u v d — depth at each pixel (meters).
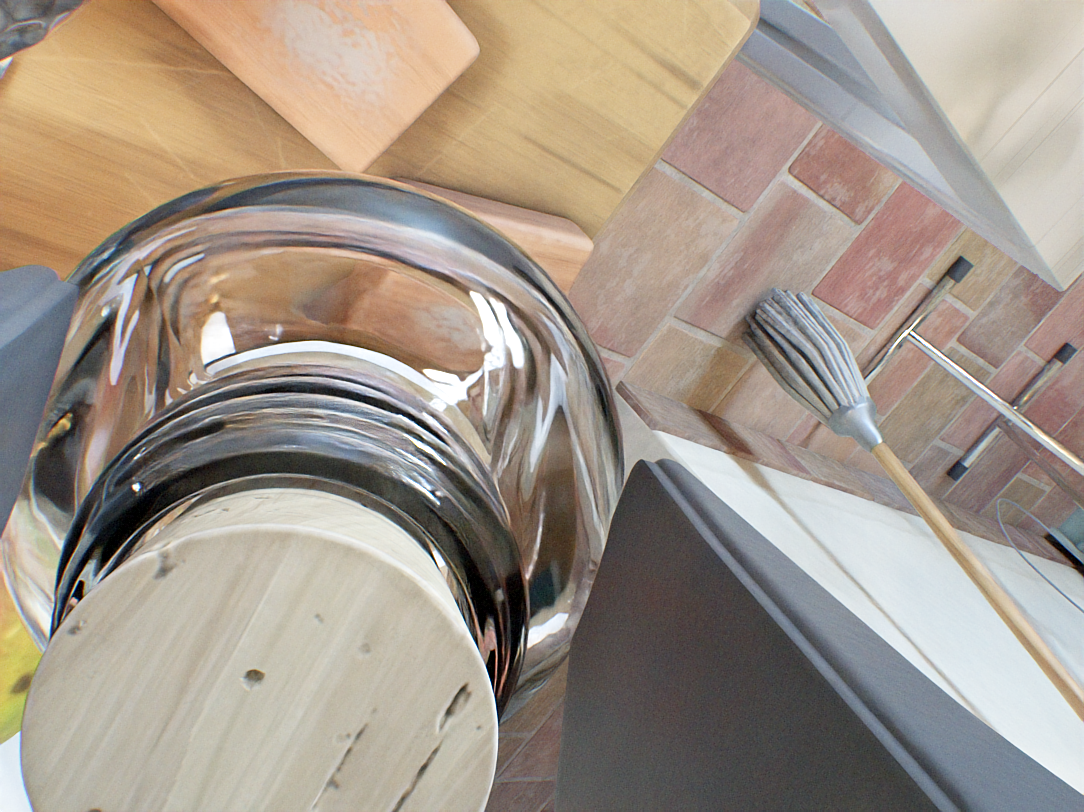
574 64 0.323
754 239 1.699
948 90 0.420
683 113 0.357
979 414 2.511
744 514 1.604
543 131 0.332
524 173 0.338
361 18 0.260
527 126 0.328
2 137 0.252
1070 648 2.266
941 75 0.412
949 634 1.767
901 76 0.419
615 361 1.709
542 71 0.318
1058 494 3.107
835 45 0.645
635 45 0.330
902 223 1.879
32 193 0.264
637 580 0.065
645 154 0.360
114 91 0.259
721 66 0.355
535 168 0.339
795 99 0.682
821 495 2.002
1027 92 0.447
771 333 1.750
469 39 0.280
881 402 2.234
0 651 0.181
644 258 1.595
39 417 0.062
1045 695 1.829
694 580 0.058
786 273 1.796
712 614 0.055
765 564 0.056
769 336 1.782
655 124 0.354
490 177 0.333
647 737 0.058
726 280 1.726
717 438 1.821
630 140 0.353
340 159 0.282
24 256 0.273
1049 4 0.419
